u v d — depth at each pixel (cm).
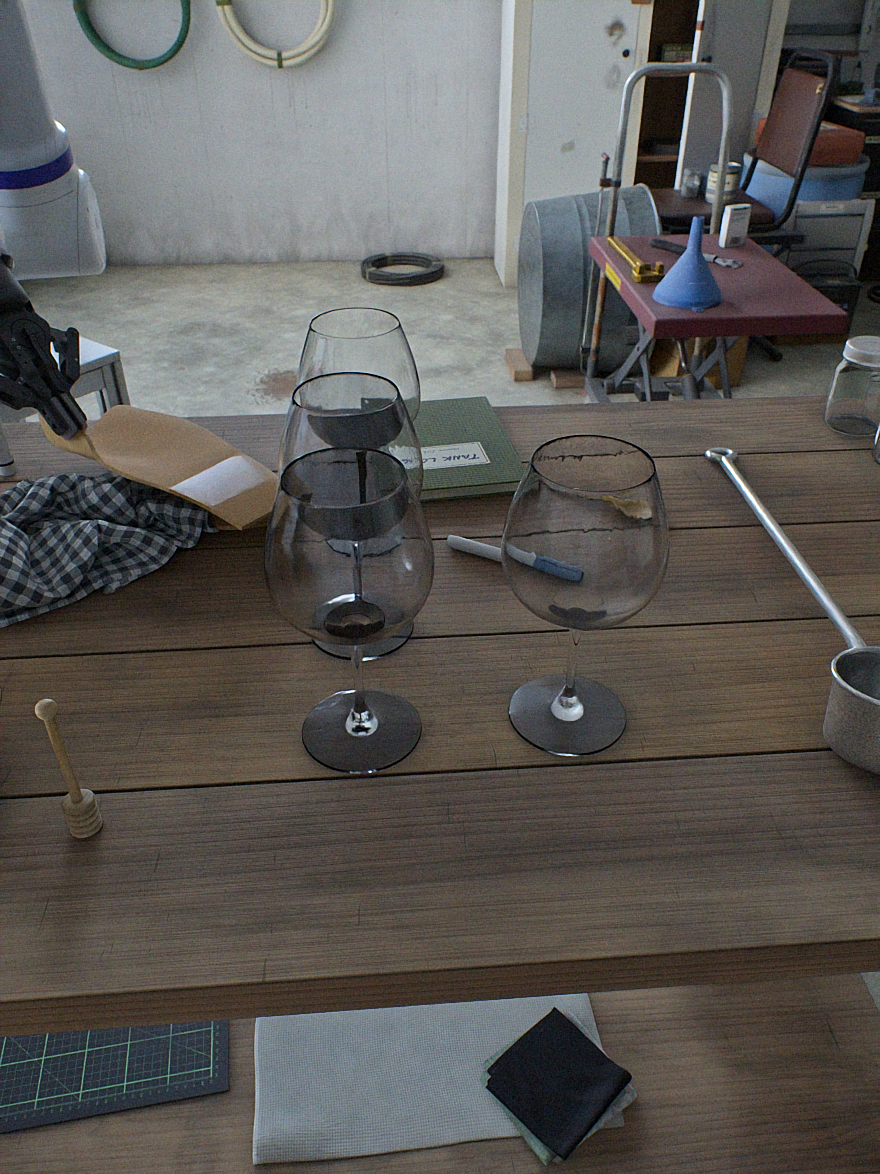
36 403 87.3
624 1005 117.0
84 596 80.3
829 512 92.4
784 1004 117.1
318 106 421.2
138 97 413.5
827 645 75.1
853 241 360.7
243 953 52.4
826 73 387.4
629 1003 117.3
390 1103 107.0
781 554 86.1
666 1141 103.9
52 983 51.0
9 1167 101.8
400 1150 103.0
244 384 334.2
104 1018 51.7
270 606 79.6
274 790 62.4
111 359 154.6
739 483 93.8
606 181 260.3
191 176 433.9
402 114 425.7
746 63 373.0
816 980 119.8
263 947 52.8
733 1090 108.4
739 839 59.0
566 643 75.4
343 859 57.8
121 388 158.2
